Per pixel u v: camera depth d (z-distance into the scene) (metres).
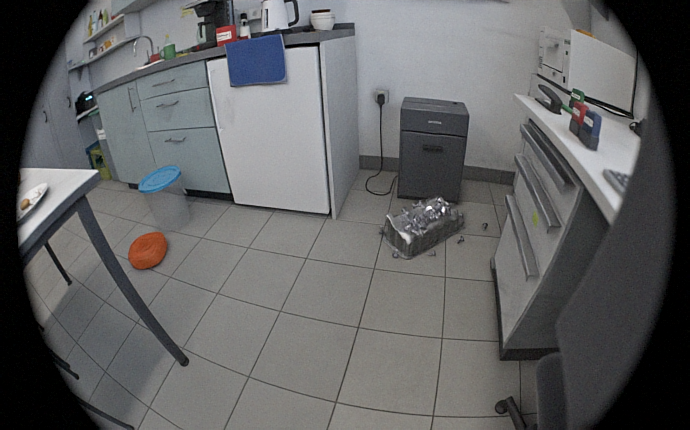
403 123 1.425
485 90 1.491
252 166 1.461
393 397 0.784
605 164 0.405
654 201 0.138
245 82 1.187
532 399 0.680
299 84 1.167
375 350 0.935
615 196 0.315
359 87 1.684
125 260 1.299
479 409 0.702
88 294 1.066
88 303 1.018
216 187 1.609
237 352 0.925
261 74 1.155
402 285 1.170
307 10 1.466
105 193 1.965
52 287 1.050
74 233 1.504
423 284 1.166
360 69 1.618
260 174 1.477
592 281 0.233
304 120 1.256
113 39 1.656
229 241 1.430
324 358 0.916
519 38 1.249
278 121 1.287
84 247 1.376
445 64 1.476
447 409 0.724
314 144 1.311
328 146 1.325
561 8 1.033
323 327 1.023
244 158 1.445
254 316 1.062
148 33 1.698
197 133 1.431
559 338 0.281
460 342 0.926
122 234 1.490
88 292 1.077
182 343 0.932
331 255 1.333
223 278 1.224
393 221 1.321
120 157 1.716
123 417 0.605
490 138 1.642
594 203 0.455
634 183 0.170
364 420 0.724
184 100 1.332
